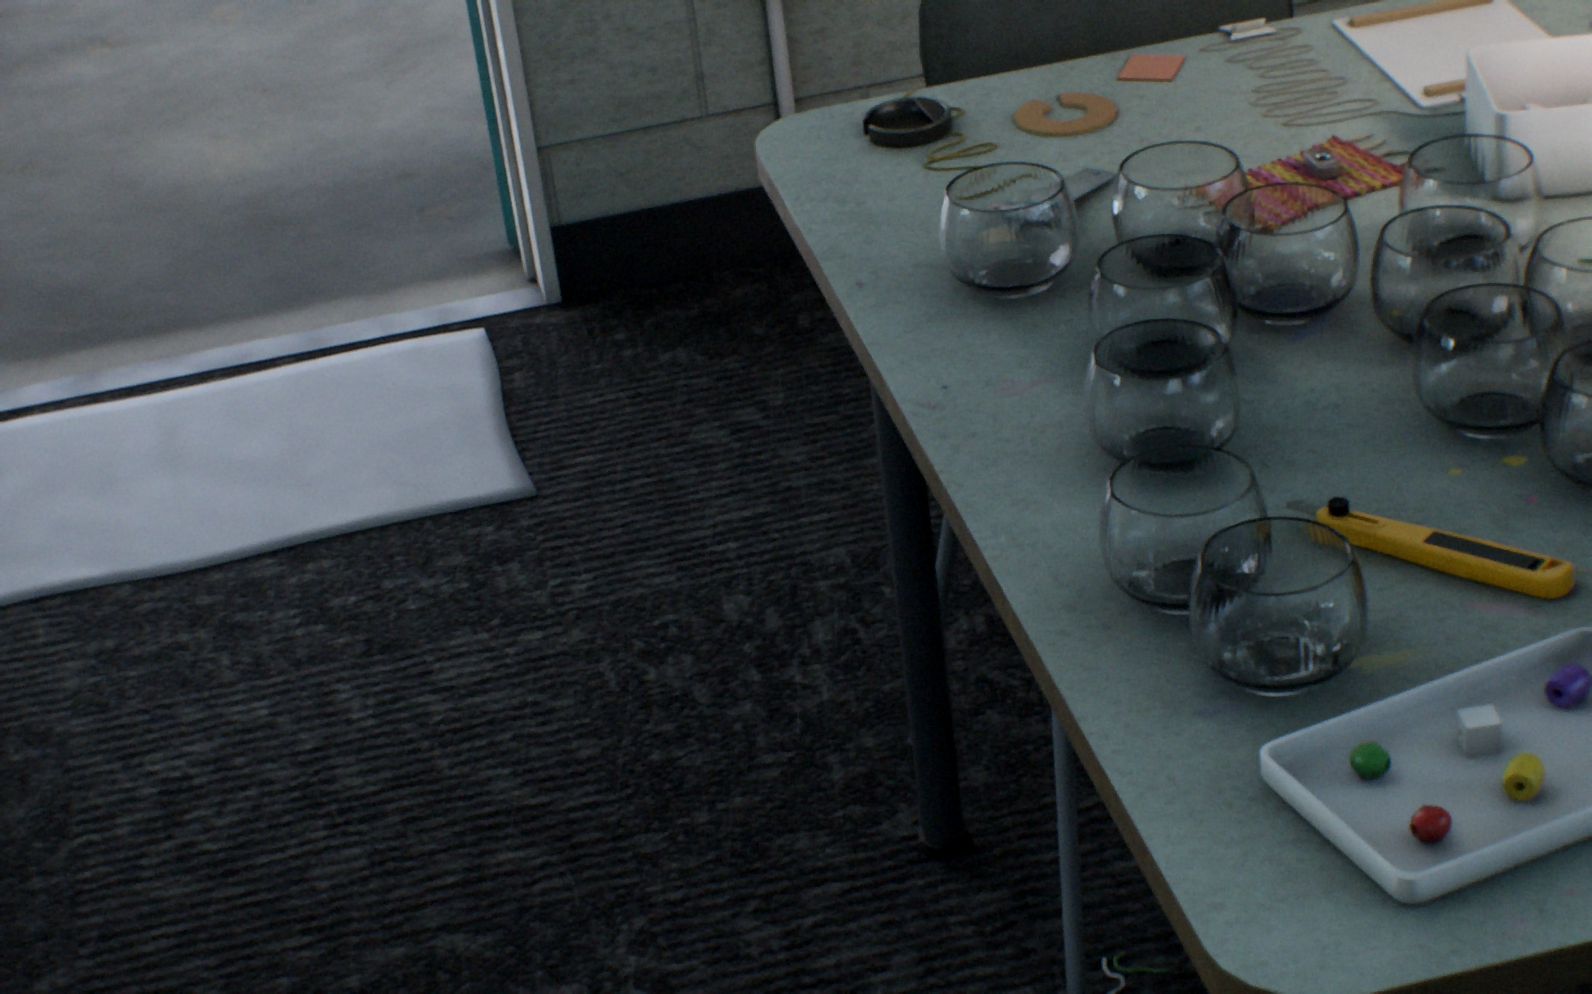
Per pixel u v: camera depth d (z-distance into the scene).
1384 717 1.634
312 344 3.801
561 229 3.788
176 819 2.924
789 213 2.324
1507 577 1.744
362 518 3.396
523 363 3.695
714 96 3.760
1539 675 1.663
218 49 4.774
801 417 3.494
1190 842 1.575
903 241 2.250
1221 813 1.594
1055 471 1.927
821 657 3.047
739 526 3.293
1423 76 2.401
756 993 2.597
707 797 2.857
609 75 3.718
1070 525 1.867
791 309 3.742
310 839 2.870
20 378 3.815
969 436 1.980
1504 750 1.608
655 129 3.763
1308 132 2.340
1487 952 1.473
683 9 3.700
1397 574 1.777
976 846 2.744
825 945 2.644
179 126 4.505
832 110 2.484
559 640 3.130
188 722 3.073
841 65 3.777
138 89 4.659
